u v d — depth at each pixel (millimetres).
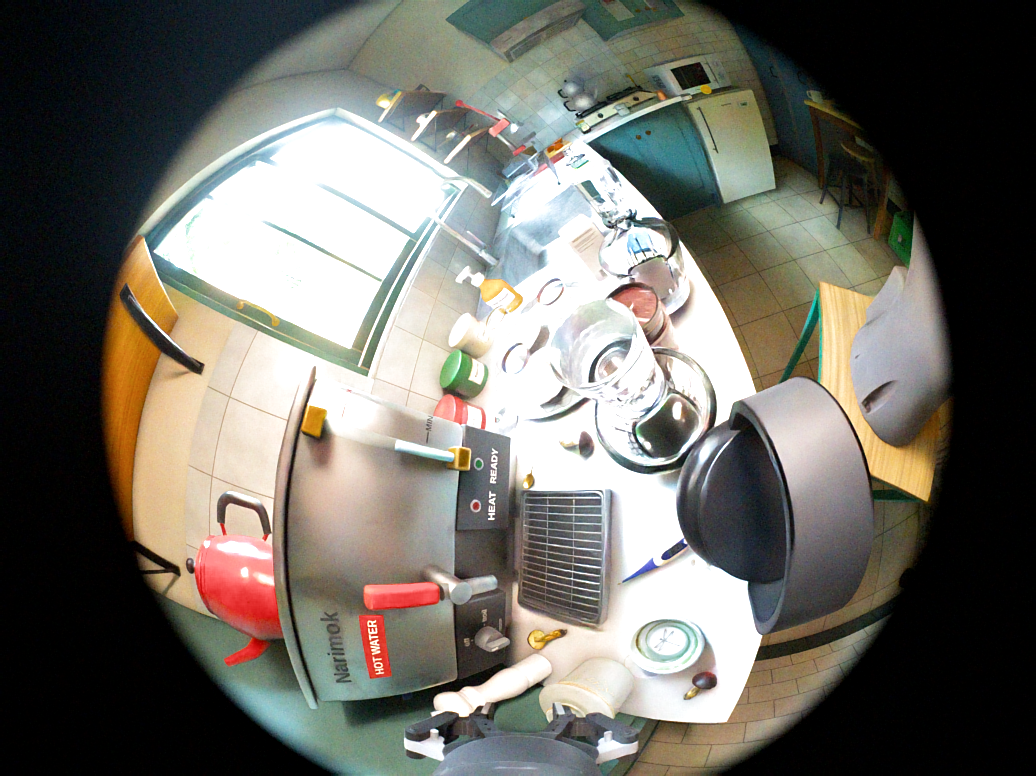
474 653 169
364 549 145
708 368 251
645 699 107
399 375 512
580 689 121
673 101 459
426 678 113
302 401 138
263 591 73
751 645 77
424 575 170
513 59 499
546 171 867
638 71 476
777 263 732
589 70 561
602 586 226
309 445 138
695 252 1151
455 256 749
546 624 262
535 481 384
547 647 239
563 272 518
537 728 98
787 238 664
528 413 438
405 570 164
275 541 87
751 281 858
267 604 68
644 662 141
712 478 51
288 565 89
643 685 126
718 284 1010
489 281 537
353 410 176
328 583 107
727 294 961
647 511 250
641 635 169
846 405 152
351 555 134
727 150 607
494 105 888
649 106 549
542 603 279
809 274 572
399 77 492
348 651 83
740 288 906
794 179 509
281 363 301
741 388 213
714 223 1068
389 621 128
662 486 249
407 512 188
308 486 128
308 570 100
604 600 219
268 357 278
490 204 1041
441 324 643
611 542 264
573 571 262
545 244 935
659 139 748
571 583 258
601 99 786
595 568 258
